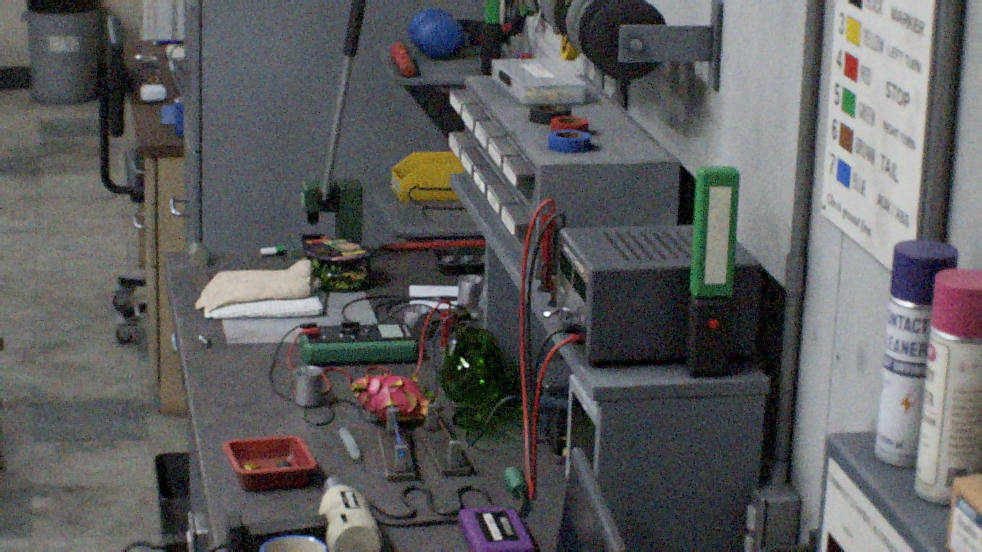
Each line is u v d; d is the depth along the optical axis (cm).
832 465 225.1
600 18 302.6
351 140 463.3
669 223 310.1
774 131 281.1
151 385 609.7
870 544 214.4
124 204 786.9
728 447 273.6
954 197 223.7
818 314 266.3
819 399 266.6
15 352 631.4
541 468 322.0
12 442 564.7
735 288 274.1
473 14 460.6
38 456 556.3
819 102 263.8
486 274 339.3
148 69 654.6
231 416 337.8
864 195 247.7
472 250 420.4
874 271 247.1
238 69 454.3
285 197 464.1
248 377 354.8
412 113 464.2
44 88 933.6
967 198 220.3
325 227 467.7
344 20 455.6
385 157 465.9
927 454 208.6
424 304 377.4
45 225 758.1
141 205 708.7
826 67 260.9
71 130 891.6
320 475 316.6
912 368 214.9
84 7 924.6
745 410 272.6
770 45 281.6
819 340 266.2
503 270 339.0
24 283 694.3
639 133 323.2
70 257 722.9
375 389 333.3
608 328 272.4
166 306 579.8
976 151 217.7
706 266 267.8
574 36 316.4
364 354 361.4
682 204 324.3
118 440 569.3
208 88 454.2
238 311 381.9
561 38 371.0
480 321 386.1
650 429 270.8
